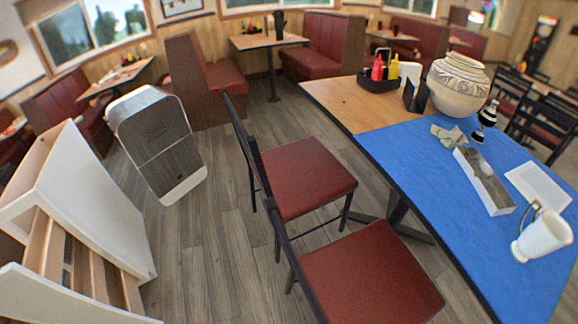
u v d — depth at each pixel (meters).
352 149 1.714
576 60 2.371
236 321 0.821
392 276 0.537
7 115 1.675
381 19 2.962
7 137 1.230
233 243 1.161
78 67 1.993
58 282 0.346
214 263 1.066
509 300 0.206
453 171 0.481
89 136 1.662
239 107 2.105
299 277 0.259
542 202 0.329
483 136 0.547
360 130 0.660
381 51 3.009
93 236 0.602
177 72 1.644
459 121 0.672
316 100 0.846
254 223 1.260
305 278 0.255
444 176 0.473
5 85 1.530
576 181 0.979
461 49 3.018
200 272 1.024
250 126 2.098
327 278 0.567
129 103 1.066
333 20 2.025
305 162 0.967
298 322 0.805
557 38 2.678
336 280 0.558
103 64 2.149
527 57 3.683
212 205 1.385
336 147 1.750
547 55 3.145
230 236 1.198
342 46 2.007
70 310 0.358
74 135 0.755
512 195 0.377
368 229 0.678
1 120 1.564
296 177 0.901
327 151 1.014
